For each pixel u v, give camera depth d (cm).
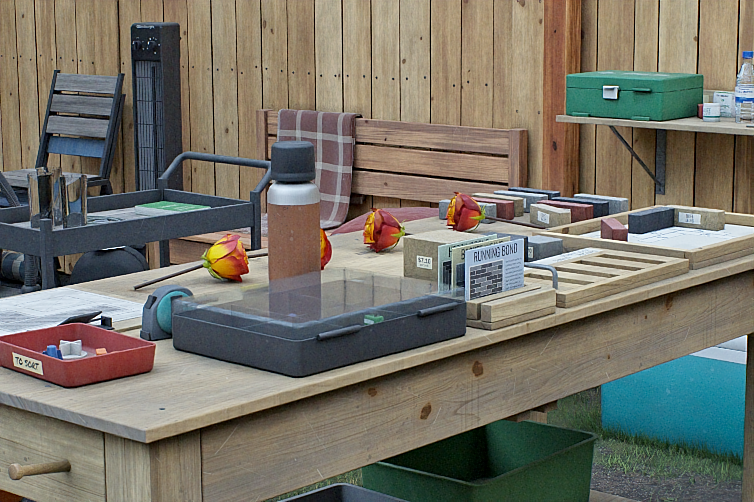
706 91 518.8
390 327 241.0
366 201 621.0
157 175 641.0
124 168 709.0
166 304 251.9
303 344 228.5
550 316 267.6
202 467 218.1
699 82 507.3
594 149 551.5
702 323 310.9
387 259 318.4
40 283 741.0
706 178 525.6
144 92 638.0
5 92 756.0
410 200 606.9
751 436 345.0
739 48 511.9
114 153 709.2
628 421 501.0
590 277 286.5
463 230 345.8
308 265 270.1
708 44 518.8
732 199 520.7
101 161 689.6
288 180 267.7
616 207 365.9
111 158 691.3
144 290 290.4
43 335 242.7
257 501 226.4
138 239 422.9
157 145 641.5
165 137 632.2
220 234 594.9
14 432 229.0
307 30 629.0
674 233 338.0
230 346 237.3
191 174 682.2
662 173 535.0
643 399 496.3
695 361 482.4
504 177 569.3
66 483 222.8
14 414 228.5
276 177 268.5
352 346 235.7
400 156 598.6
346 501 342.6
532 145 565.6
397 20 599.5
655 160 537.0
